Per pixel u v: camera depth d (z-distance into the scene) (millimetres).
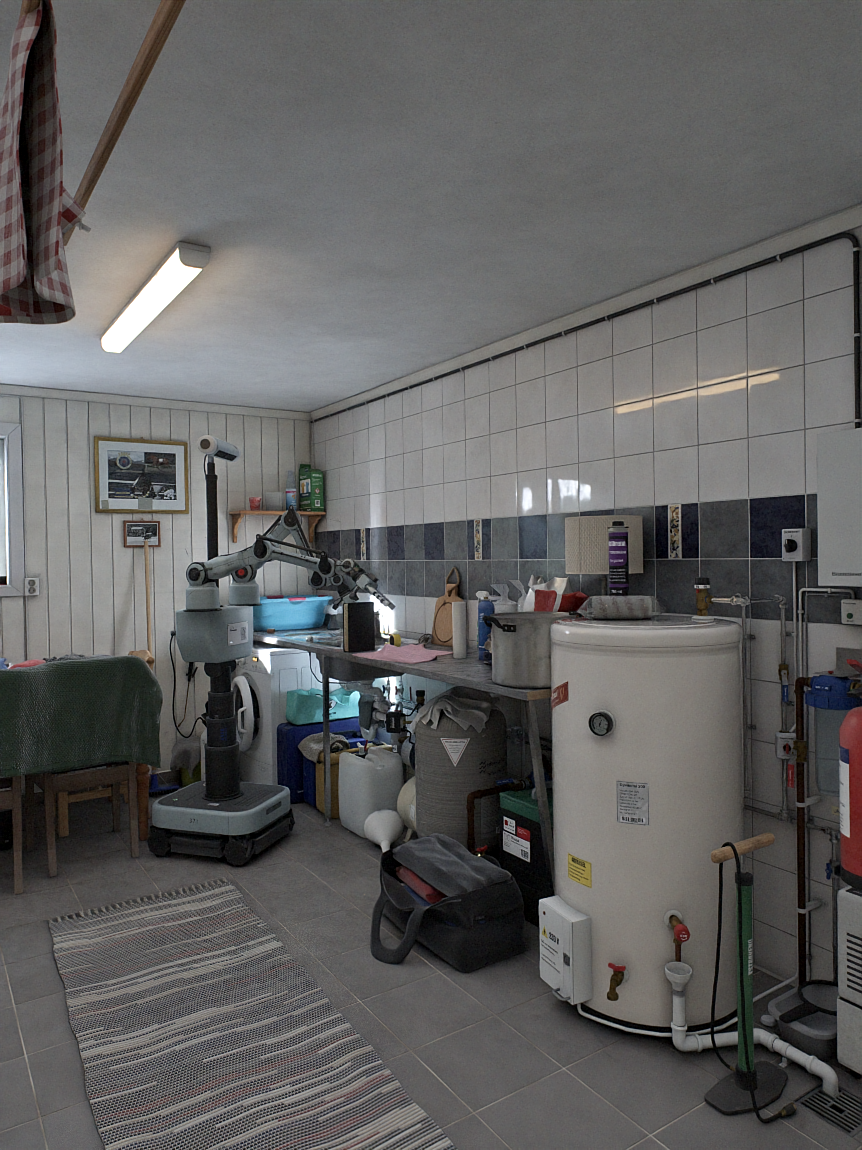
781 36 1522
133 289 2890
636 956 2238
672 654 2213
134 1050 2234
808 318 2443
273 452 5297
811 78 1660
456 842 3010
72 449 4619
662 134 1873
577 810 2347
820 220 2361
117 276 2755
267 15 1440
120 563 4765
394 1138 1881
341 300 3052
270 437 5285
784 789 2502
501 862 3112
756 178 2103
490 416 3787
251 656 4702
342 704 4538
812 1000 2340
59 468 4581
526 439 3569
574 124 1823
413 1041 2266
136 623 4816
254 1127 1926
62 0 1393
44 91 993
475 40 1520
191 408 4986
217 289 2905
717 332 2718
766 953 2608
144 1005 2460
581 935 2299
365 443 4828
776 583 2551
